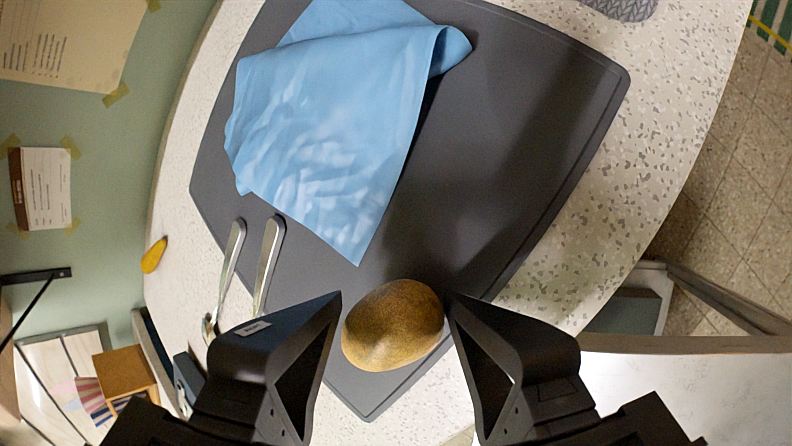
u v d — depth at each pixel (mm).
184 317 334
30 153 172
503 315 96
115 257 388
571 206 120
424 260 154
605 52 104
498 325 87
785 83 340
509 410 68
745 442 105
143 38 245
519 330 81
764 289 443
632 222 106
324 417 203
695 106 83
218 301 262
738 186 512
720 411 133
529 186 128
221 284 248
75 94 201
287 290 206
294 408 87
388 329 113
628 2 89
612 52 102
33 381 235
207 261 274
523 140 128
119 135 298
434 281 152
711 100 77
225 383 61
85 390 277
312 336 98
